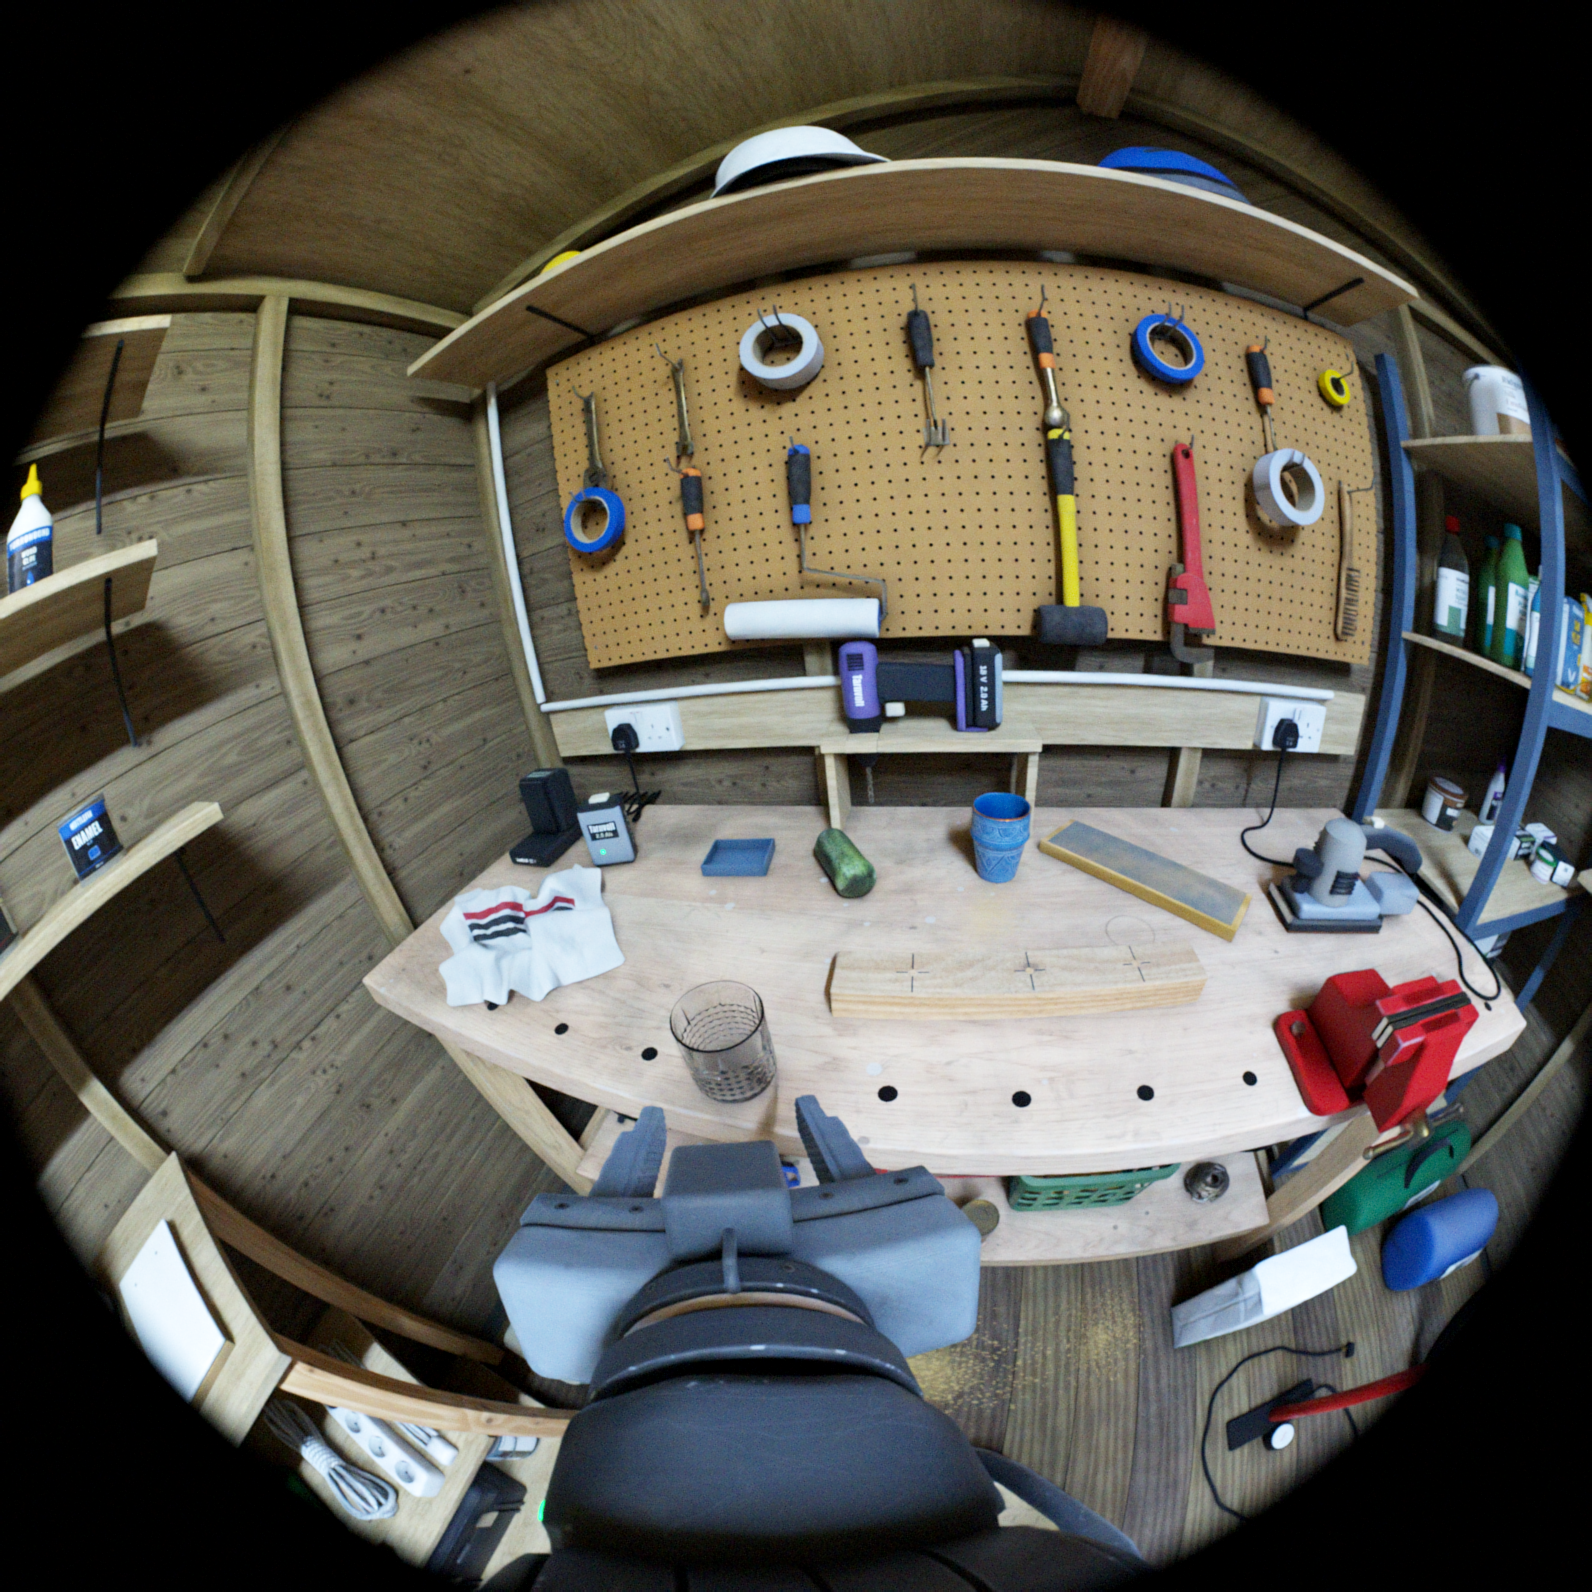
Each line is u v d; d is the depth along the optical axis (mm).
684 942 622
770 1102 401
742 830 881
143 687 254
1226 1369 289
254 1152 328
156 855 205
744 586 764
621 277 454
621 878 780
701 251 428
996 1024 443
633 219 501
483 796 921
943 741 684
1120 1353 450
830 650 804
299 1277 258
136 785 255
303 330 296
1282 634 539
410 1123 642
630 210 454
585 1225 103
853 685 714
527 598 941
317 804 557
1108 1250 556
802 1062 439
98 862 152
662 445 680
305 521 459
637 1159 170
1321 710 541
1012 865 631
